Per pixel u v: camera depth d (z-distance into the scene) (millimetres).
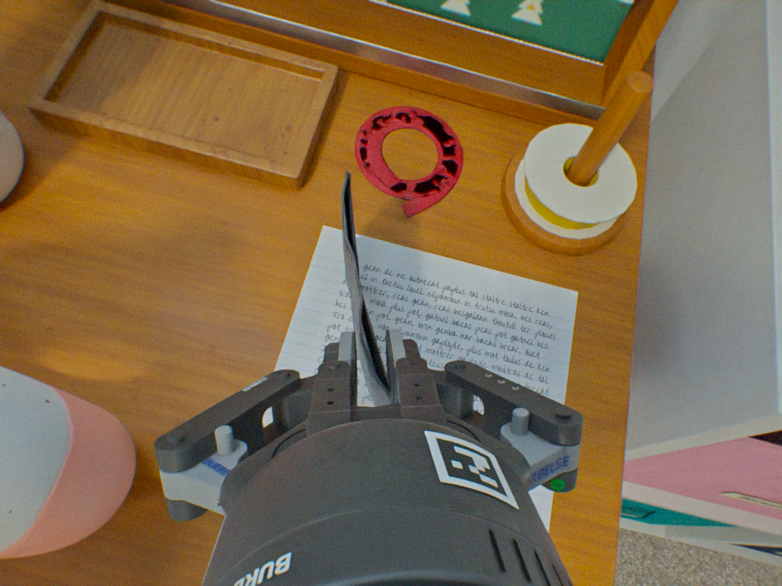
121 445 202
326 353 223
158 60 349
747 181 330
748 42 371
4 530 158
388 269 323
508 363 312
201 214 321
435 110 371
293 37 354
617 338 326
